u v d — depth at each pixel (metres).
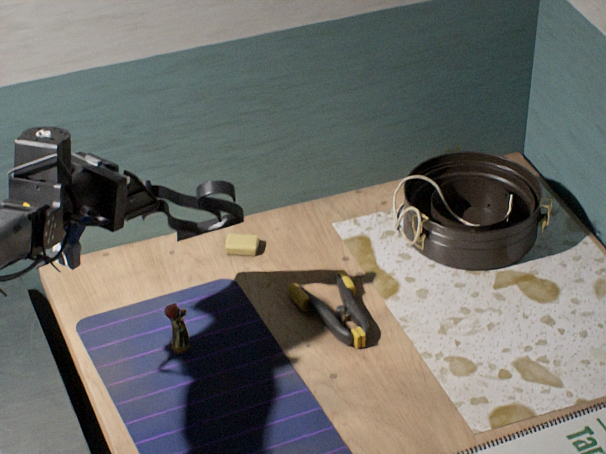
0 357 2.145
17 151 1.850
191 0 2.144
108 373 2.113
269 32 2.224
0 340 2.174
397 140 2.434
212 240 2.356
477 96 2.443
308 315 2.214
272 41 2.235
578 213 2.418
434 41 2.347
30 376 2.114
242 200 2.387
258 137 2.327
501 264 2.289
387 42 2.314
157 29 2.151
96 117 2.197
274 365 2.125
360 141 2.407
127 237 2.344
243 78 2.254
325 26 2.255
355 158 2.423
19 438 2.019
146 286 2.268
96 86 2.167
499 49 2.404
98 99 2.181
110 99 2.189
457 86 2.416
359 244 2.344
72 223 1.928
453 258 2.281
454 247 2.269
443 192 2.386
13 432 2.028
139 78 2.186
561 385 2.093
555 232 2.366
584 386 2.092
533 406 2.061
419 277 2.280
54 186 1.838
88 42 2.121
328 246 2.342
